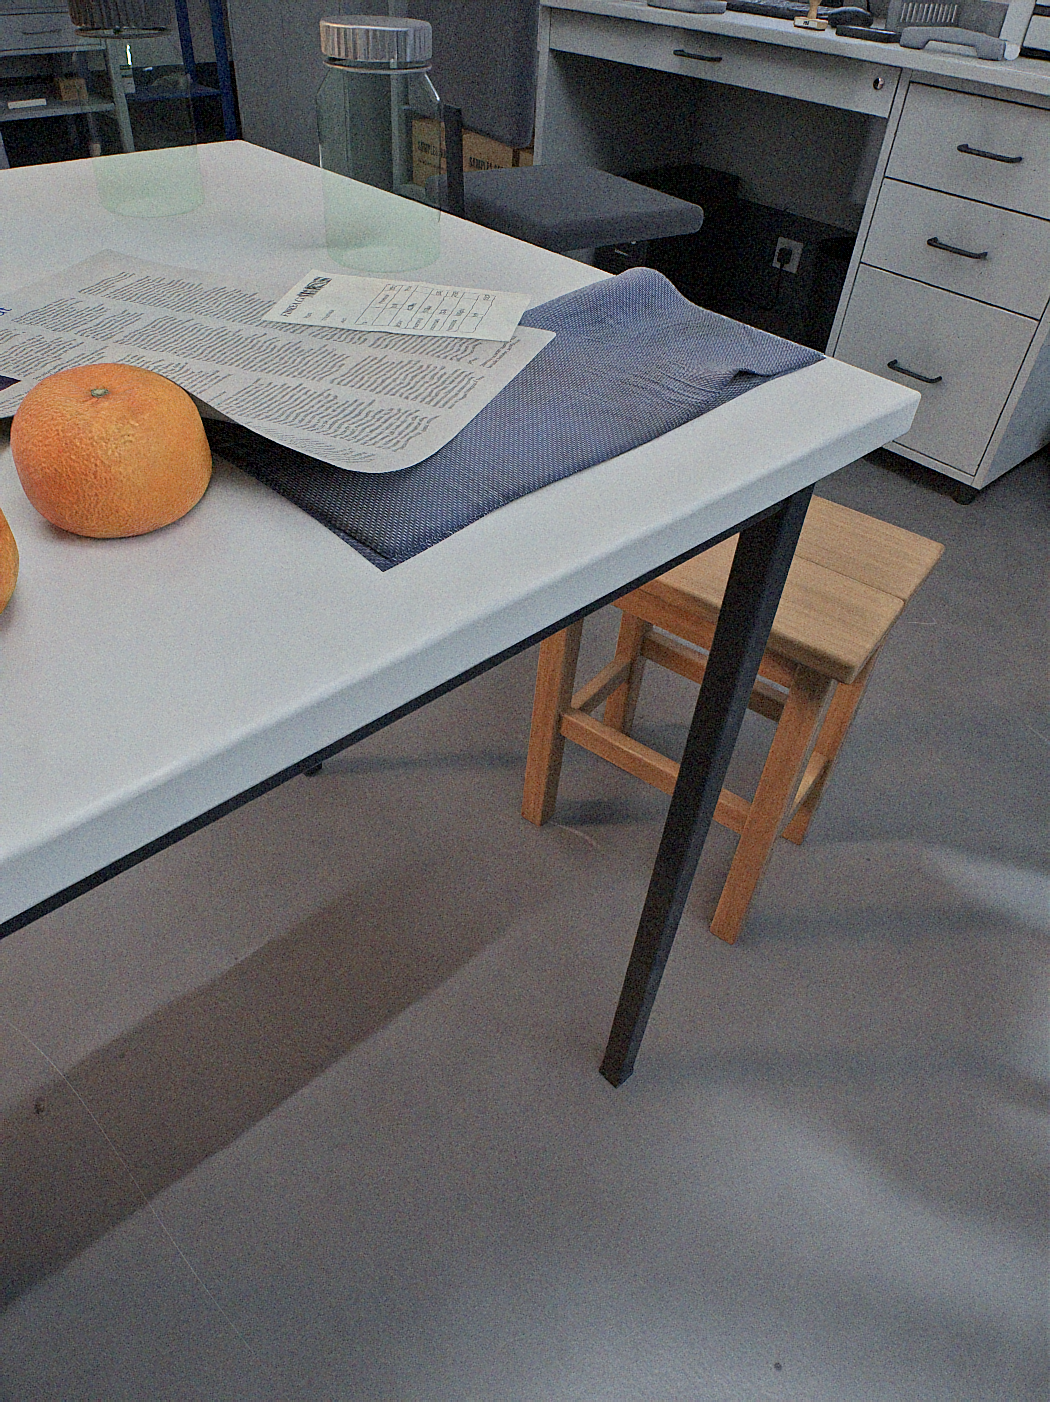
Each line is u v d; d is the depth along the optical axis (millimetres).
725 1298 782
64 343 417
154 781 224
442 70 1594
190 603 276
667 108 2451
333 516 313
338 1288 771
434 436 360
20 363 398
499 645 296
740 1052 956
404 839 1143
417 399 385
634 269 510
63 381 283
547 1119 892
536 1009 980
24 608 270
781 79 1733
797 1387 734
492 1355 741
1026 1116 918
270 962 1003
